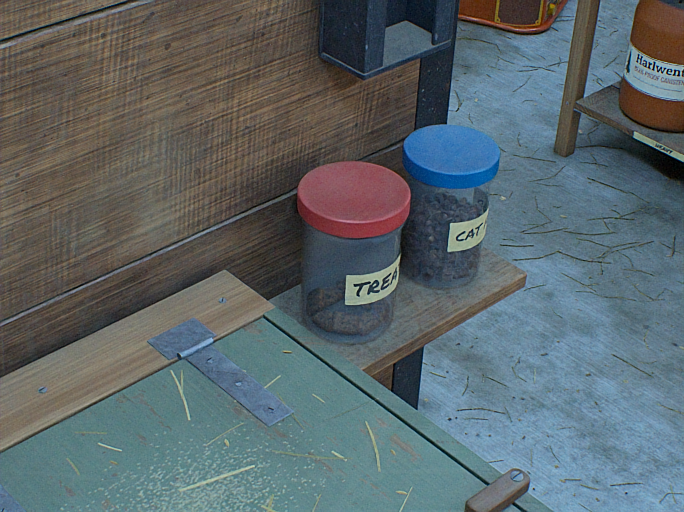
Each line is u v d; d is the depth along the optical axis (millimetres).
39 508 1115
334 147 1462
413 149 1462
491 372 2513
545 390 2477
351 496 1142
